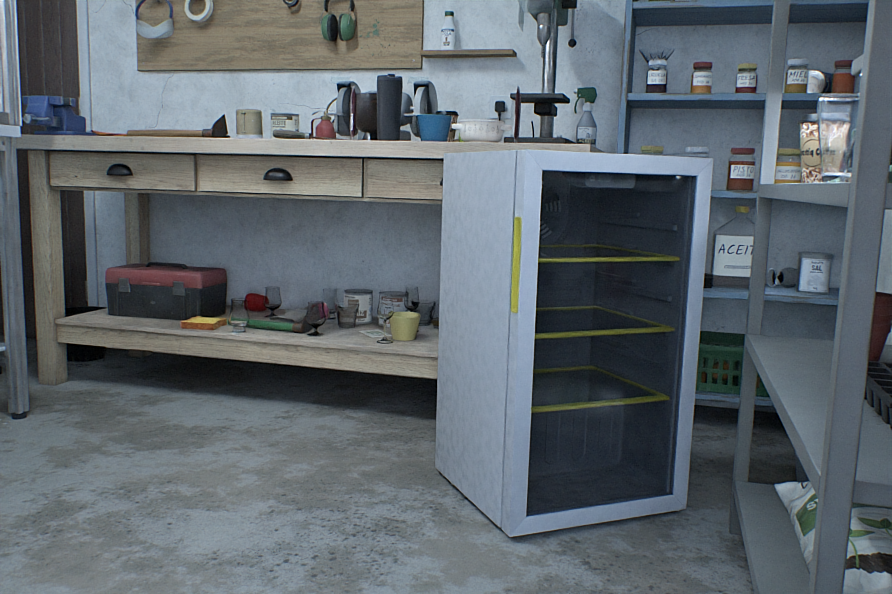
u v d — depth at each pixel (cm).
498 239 176.5
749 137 275.8
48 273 286.2
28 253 362.7
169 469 214.1
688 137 281.1
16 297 247.4
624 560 169.9
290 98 318.6
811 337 279.3
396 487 206.3
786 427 115.8
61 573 157.5
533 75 292.4
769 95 169.8
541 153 164.9
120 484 202.9
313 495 199.5
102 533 175.3
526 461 174.7
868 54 81.5
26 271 364.4
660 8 250.3
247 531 178.4
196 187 268.5
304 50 312.5
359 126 261.2
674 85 280.0
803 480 194.2
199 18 316.4
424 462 225.0
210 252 337.5
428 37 300.7
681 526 187.7
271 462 221.5
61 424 248.9
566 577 161.9
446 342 206.6
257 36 316.9
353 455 229.0
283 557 166.8
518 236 168.9
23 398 253.6
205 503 192.8
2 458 218.5
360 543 174.2
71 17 340.4
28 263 363.5
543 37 254.9
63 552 166.1
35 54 347.6
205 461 220.8
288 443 237.5
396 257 315.9
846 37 263.9
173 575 158.0
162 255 343.9
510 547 174.4
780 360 151.0
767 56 270.9
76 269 357.0
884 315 147.9
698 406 290.6
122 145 265.9
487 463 185.4
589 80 287.4
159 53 329.3
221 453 227.4
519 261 167.3
